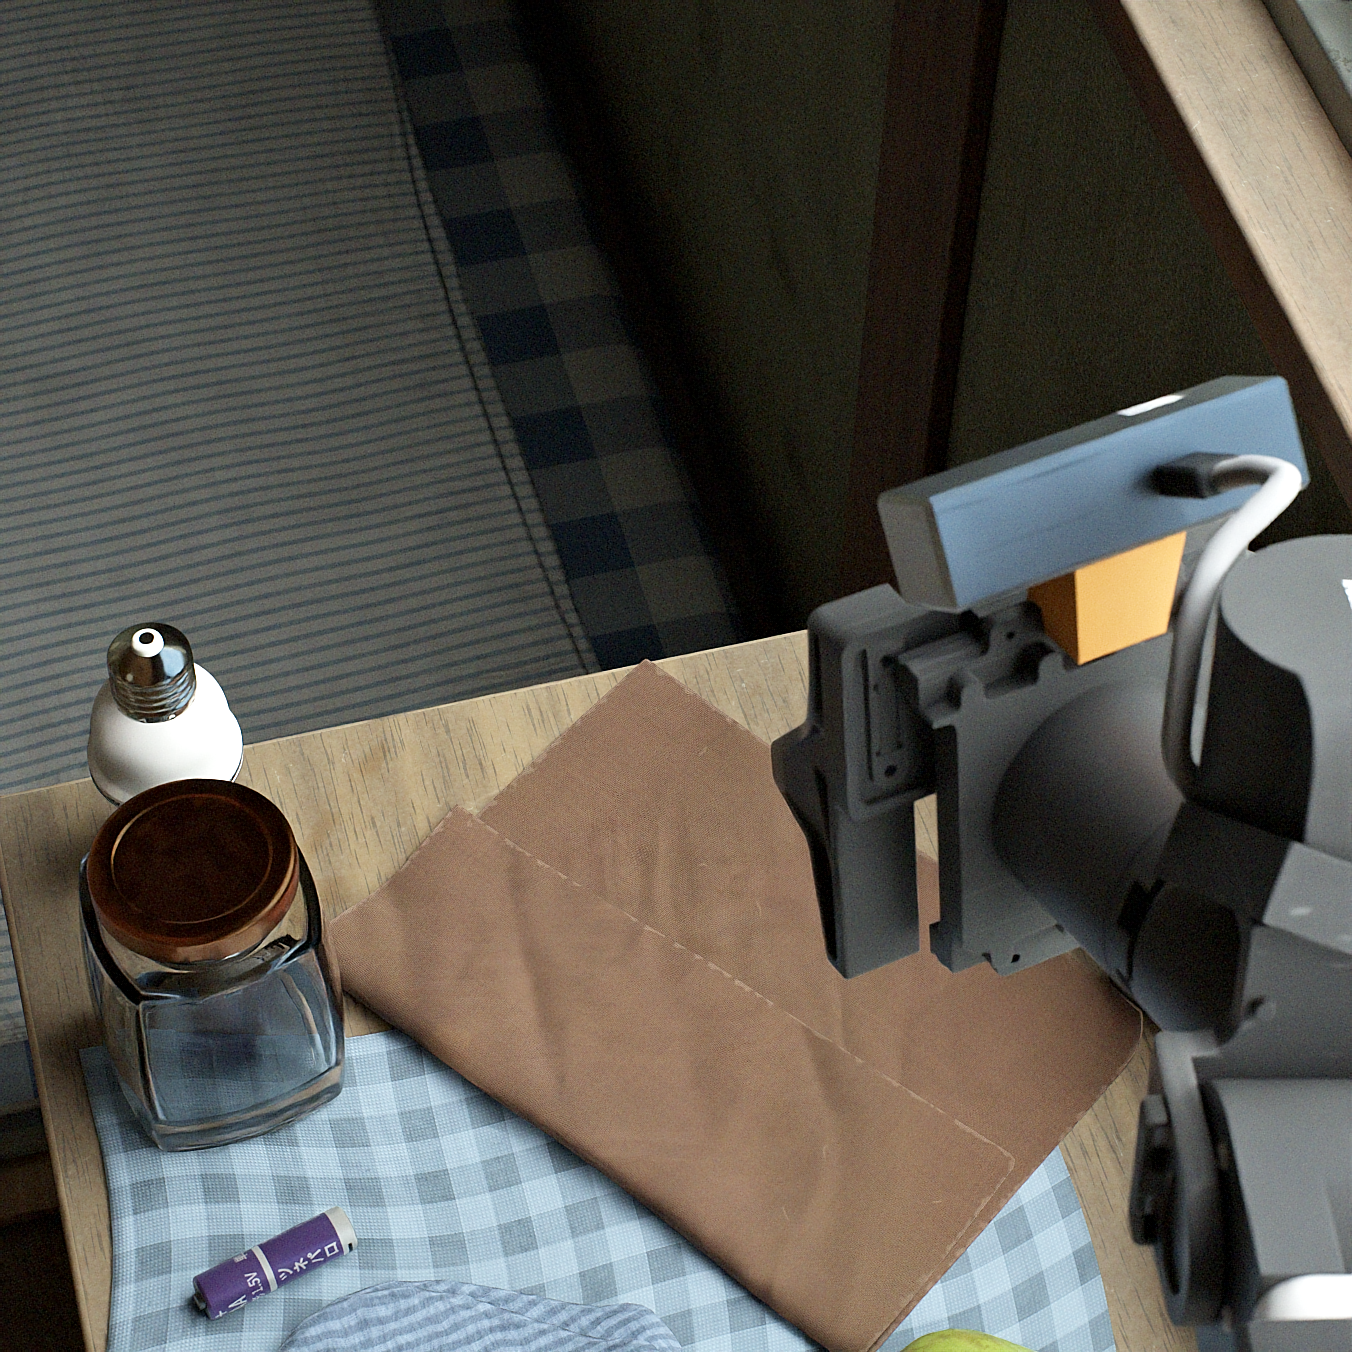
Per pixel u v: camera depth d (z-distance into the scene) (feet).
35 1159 6.033
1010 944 2.520
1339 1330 1.882
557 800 3.675
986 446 5.161
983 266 4.987
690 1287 3.322
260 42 7.474
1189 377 4.222
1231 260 3.549
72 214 7.138
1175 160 3.652
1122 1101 3.465
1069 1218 3.378
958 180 4.892
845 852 2.500
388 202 7.186
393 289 7.026
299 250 7.089
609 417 6.847
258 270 7.051
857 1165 3.401
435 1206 3.370
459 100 7.408
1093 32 4.313
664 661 3.803
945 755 2.413
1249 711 2.097
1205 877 2.119
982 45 4.685
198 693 3.393
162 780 3.399
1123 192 4.323
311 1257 3.290
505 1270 3.329
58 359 6.883
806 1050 3.482
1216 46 3.671
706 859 3.632
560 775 3.695
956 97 4.815
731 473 7.045
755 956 3.550
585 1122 3.390
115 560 6.563
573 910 3.583
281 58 7.445
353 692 6.379
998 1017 3.514
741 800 3.681
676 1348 3.241
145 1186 3.375
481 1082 3.425
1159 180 4.185
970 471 2.304
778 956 3.552
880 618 2.385
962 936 2.492
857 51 5.427
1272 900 2.034
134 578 6.536
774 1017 3.504
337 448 6.754
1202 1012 2.239
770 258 6.308
